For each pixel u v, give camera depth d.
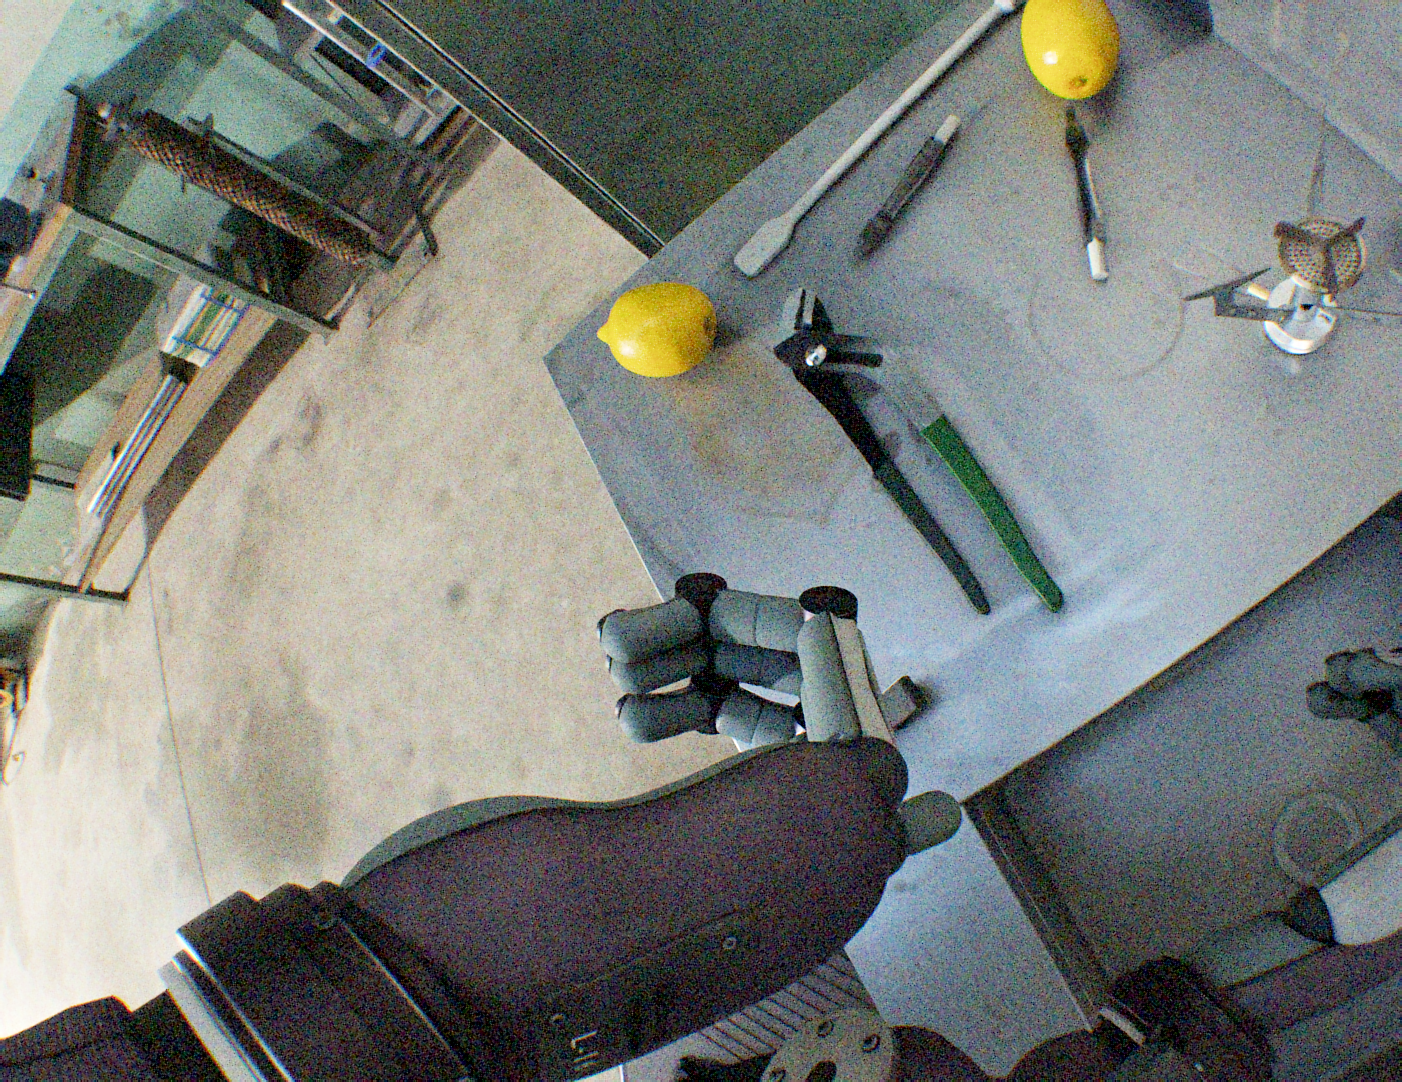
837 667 0.173
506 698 1.671
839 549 0.463
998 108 0.464
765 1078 0.203
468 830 0.114
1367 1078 0.327
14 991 2.990
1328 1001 0.189
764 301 0.520
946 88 0.485
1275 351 0.362
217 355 2.259
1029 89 0.456
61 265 2.121
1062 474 0.408
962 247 0.460
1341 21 0.295
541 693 1.628
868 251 0.490
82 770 2.747
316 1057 0.080
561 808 0.122
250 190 1.740
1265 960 0.199
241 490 2.390
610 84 0.627
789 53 0.676
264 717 2.105
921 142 0.486
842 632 0.188
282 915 0.099
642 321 0.488
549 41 0.568
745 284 0.530
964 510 0.431
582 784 1.538
